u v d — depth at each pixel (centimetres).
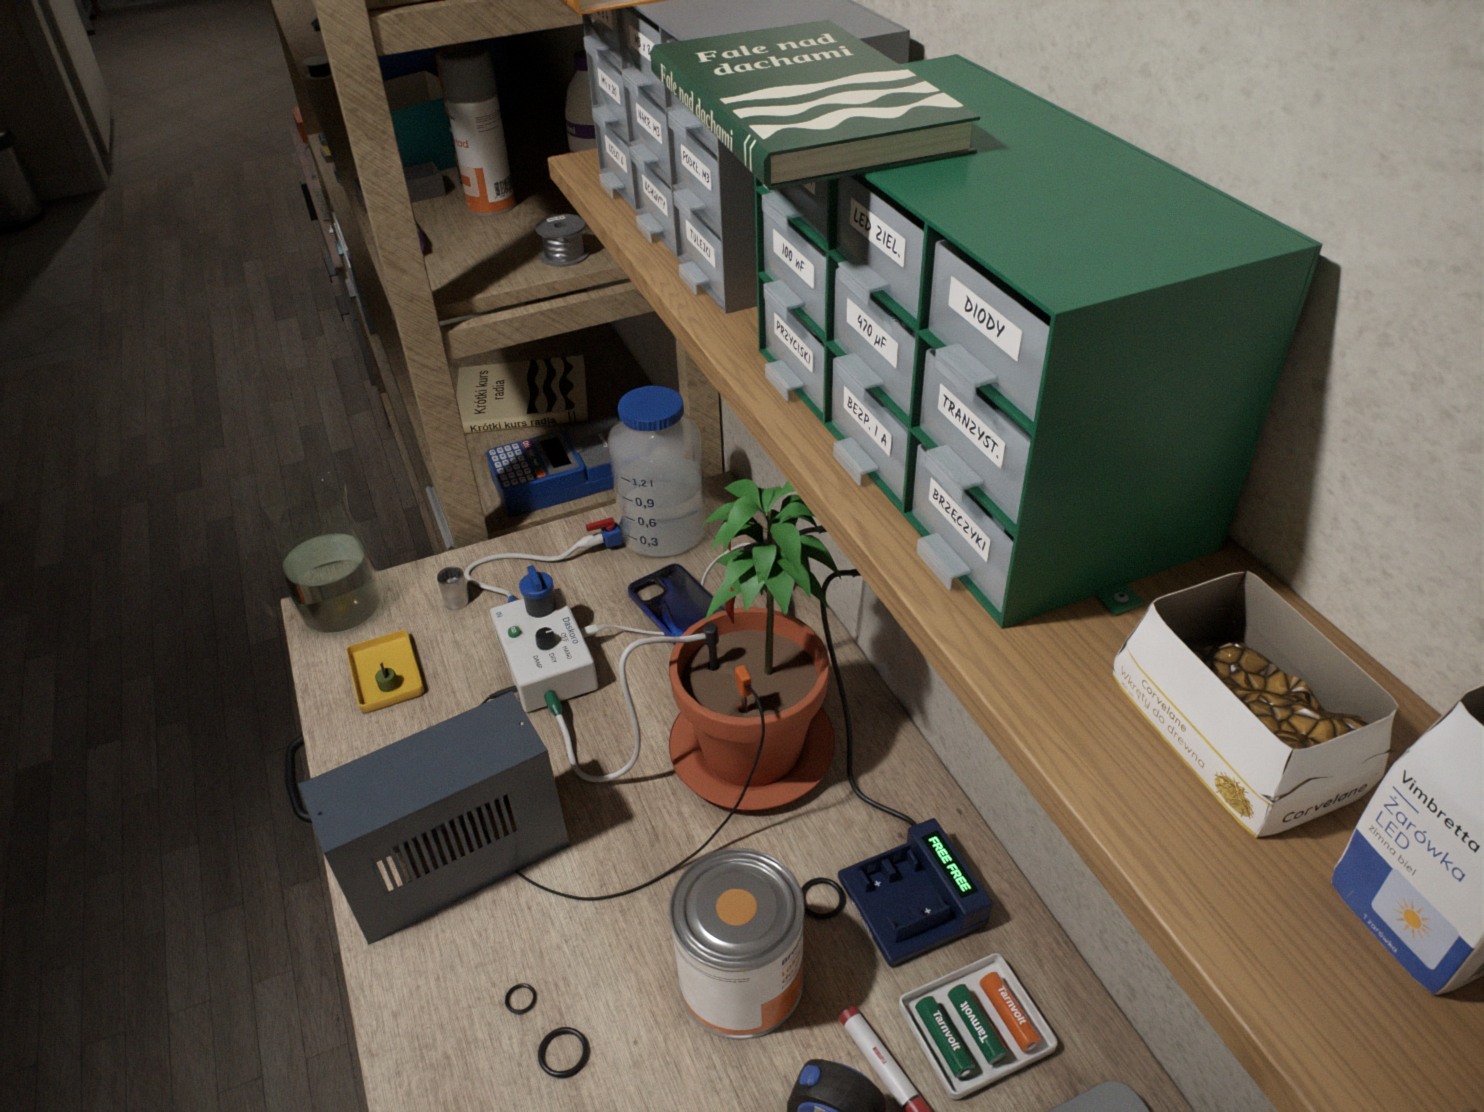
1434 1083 40.4
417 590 134.3
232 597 267.9
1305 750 45.6
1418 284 48.5
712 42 70.3
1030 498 53.4
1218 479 58.9
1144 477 56.1
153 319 376.4
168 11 681.3
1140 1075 87.8
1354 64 48.3
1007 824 102.9
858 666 122.6
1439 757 39.7
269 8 676.5
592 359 181.4
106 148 476.0
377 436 318.1
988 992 91.8
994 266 50.2
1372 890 44.3
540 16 109.3
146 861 211.4
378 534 284.4
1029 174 57.9
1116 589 60.7
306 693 122.1
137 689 245.7
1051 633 58.7
